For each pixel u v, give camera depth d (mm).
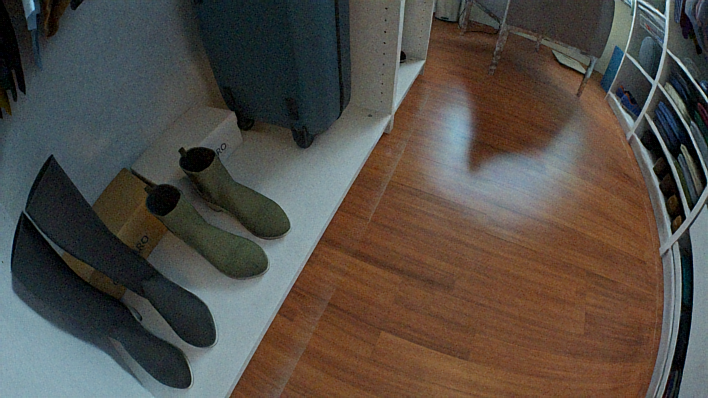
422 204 674
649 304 405
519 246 589
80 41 250
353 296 531
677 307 254
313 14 398
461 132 859
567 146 836
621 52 971
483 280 541
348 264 576
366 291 537
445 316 497
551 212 648
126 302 414
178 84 603
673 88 403
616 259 532
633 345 348
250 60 510
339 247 602
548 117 953
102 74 364
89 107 363
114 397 183
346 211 664
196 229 441
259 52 483
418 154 789
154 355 323
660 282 433
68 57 235
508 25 929
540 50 1564
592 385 331
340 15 469
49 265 165
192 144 559
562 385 360
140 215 441
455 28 1657
